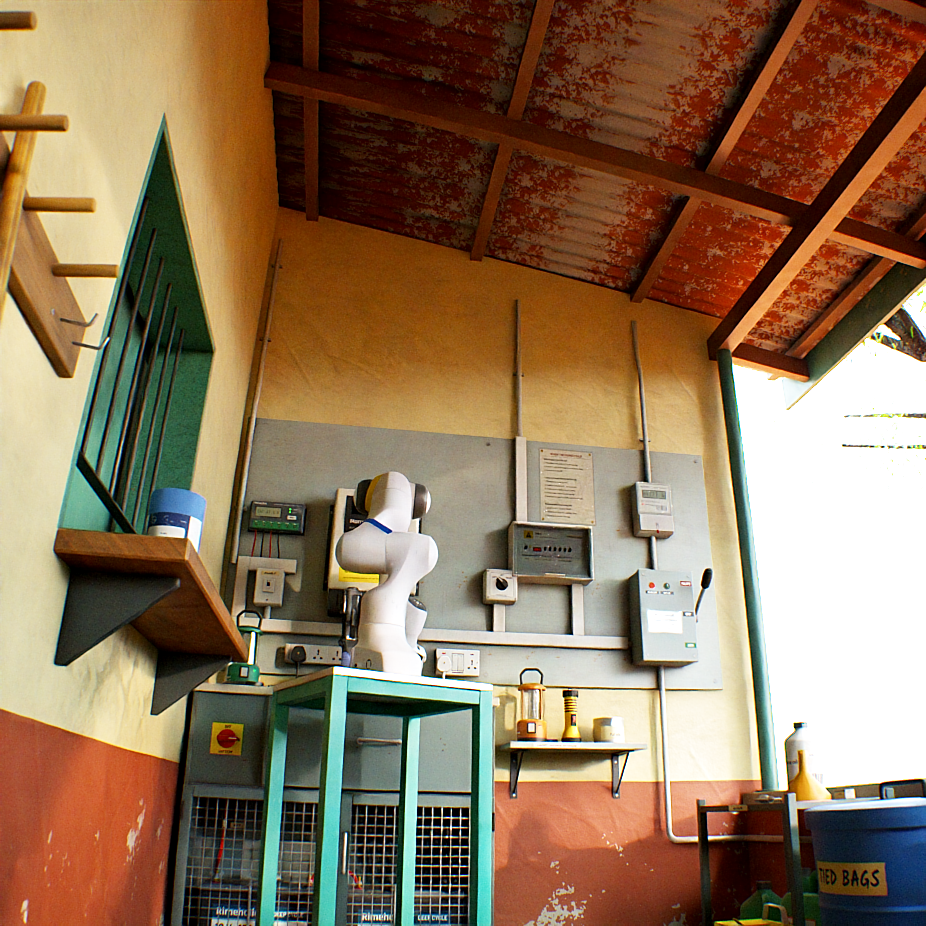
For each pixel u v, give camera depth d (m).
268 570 2.667
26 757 1.047
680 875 2.561
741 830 2.653
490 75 2.594
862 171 2.367
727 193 2.726
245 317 2.778
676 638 2.755
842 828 1.446
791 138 2.600
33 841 1.069
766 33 2.274
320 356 3.103
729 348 3.329
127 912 1.592
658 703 2.787
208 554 2.429
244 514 2.784
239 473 2.859
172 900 1.962
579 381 3.261
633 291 3.436
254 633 2.435
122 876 1.556
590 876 2.515
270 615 2.662
